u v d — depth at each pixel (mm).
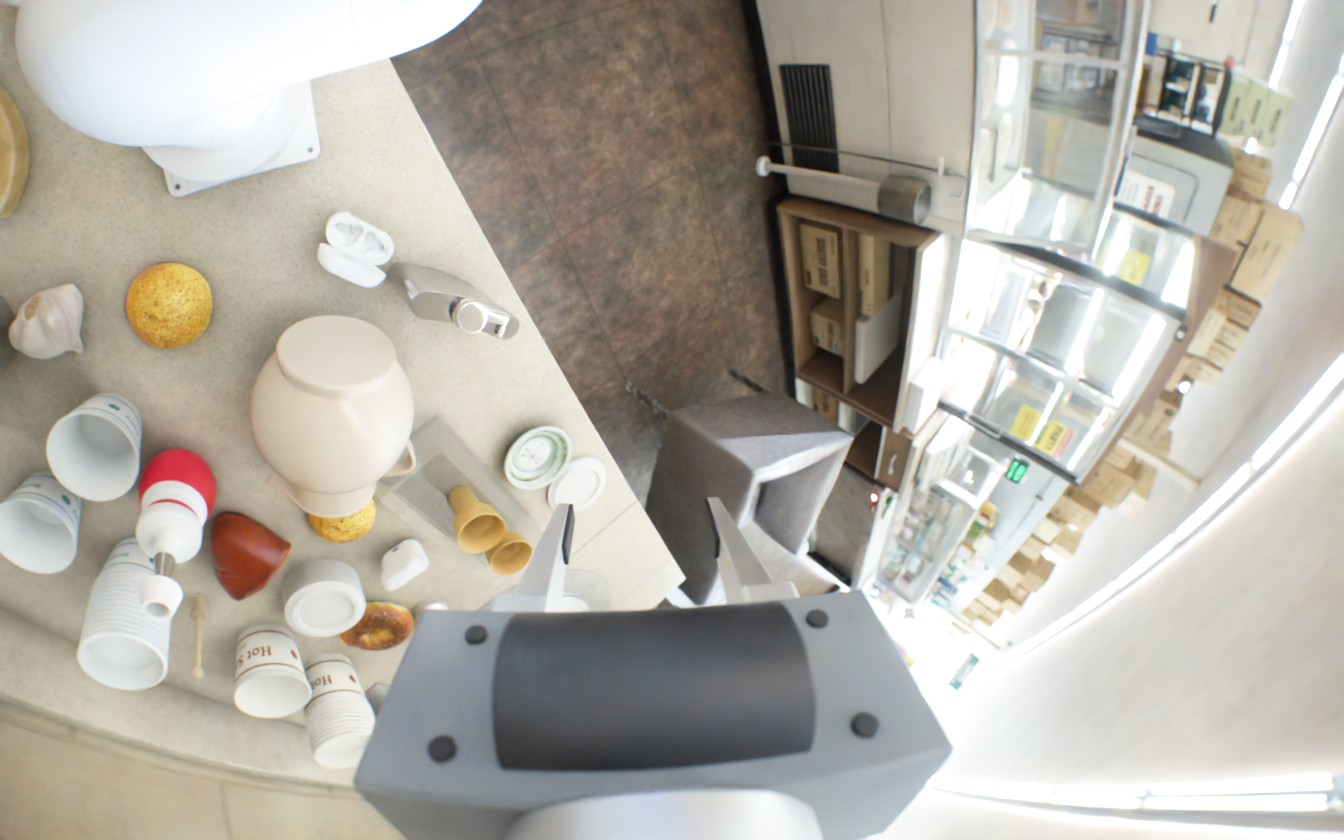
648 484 2349
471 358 486
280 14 86
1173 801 1012
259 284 313
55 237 174
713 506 203
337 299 366
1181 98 1783
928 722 82
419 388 463
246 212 279
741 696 81
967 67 903
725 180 1679
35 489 199
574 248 1453
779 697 80
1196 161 1732
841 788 75
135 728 288
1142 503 3872
